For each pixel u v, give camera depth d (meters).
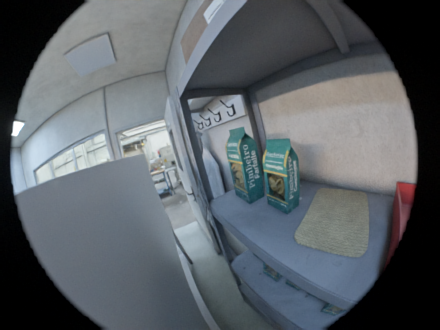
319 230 0.171
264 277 0.376
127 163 0.512
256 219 0.293
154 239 0.463
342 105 0.202
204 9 0.147
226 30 0.139
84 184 0.156
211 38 0.134
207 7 0.138
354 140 0.197
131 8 0.352
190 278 0.940
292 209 0.273
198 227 2.205
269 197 0.328
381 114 0.091
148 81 1.775
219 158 1.007
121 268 0.142
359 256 0.058
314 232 0.174
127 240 0.239
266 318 0.366
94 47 0.537
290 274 0.126
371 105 0.115
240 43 0.182
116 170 0.356
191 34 0.227
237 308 0.607
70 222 0.082
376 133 0.123
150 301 0.132
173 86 1.633
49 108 0.677
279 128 0.444
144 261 0.257
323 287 0.061
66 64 0.408
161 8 0.521
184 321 0.146
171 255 0.580
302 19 0.080
